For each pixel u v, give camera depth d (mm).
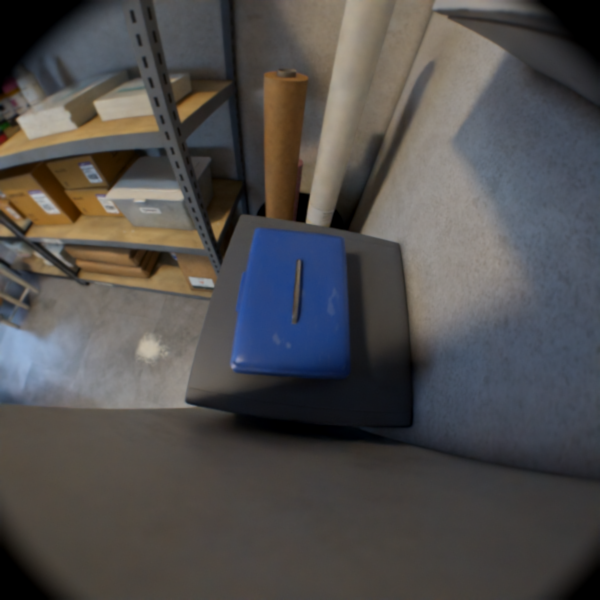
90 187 616
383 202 654
